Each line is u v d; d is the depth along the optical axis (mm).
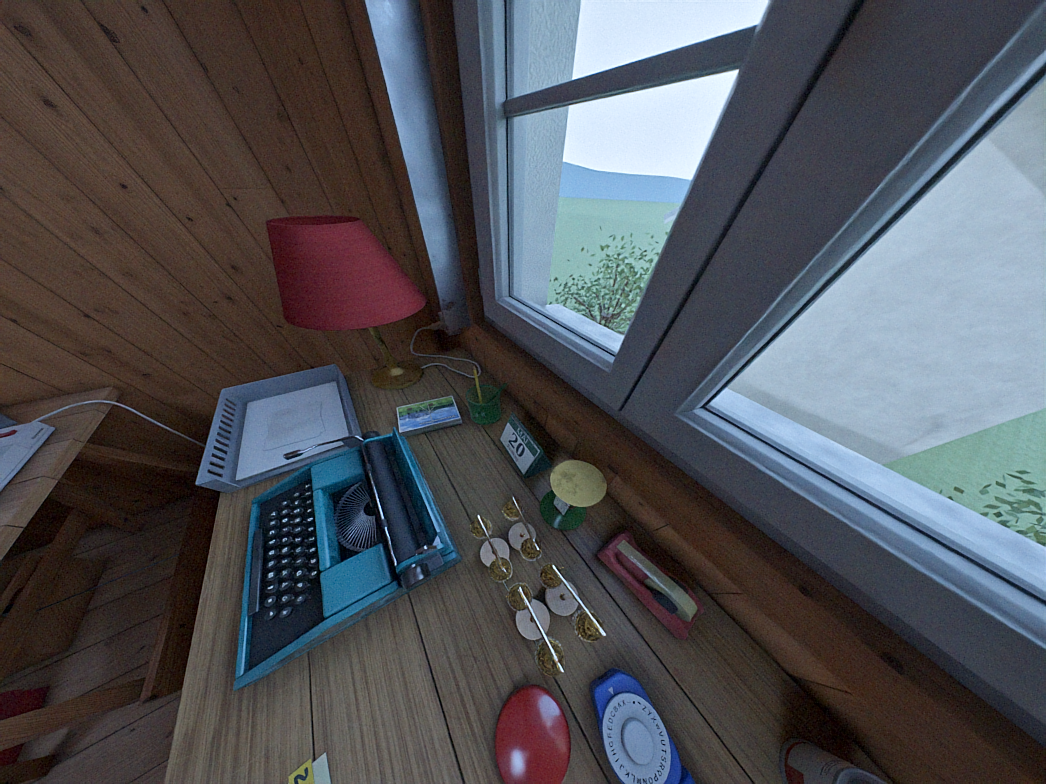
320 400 692
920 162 128
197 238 657
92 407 703
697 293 229
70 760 651
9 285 573
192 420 952
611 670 329
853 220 149
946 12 106
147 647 806
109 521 959
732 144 172
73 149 503
